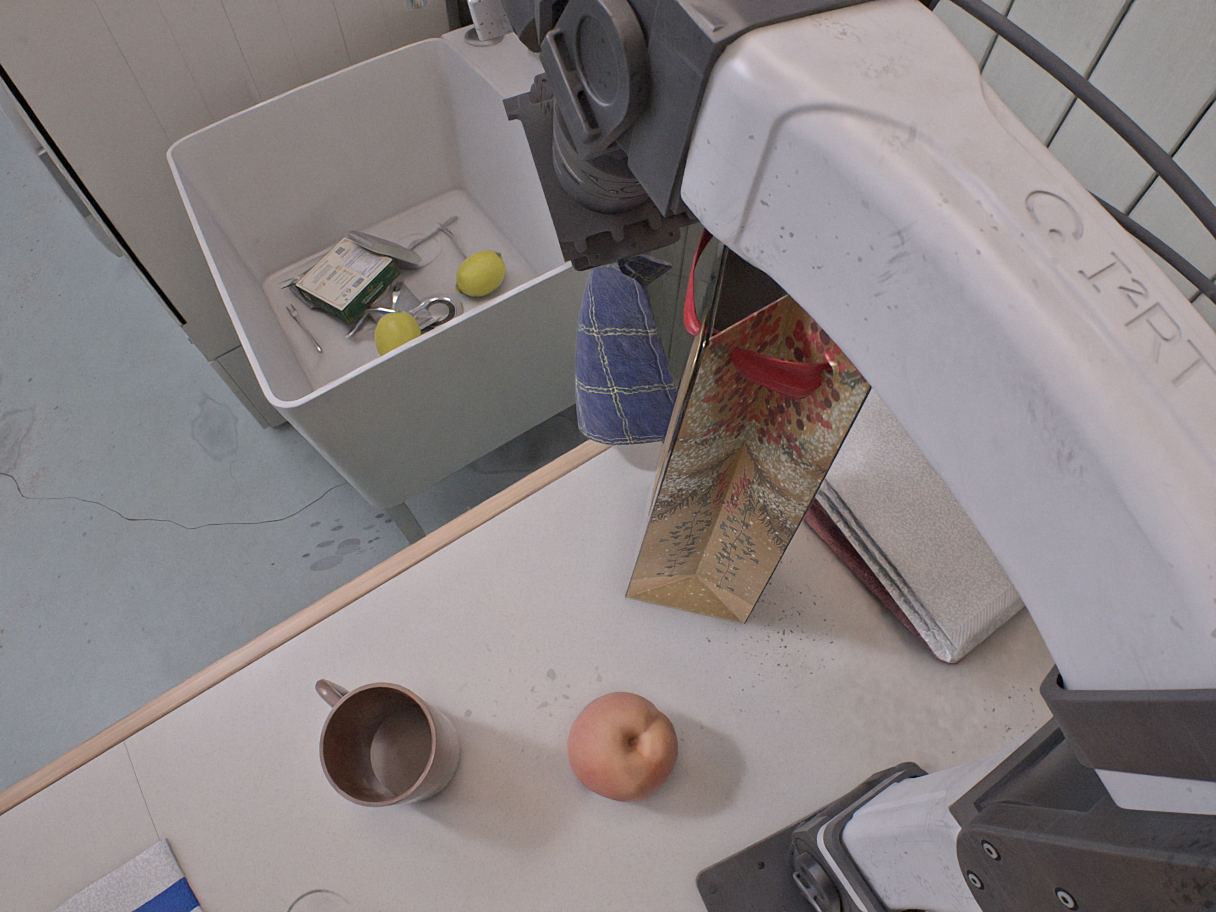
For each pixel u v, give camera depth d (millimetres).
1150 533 99
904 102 123
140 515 1541
